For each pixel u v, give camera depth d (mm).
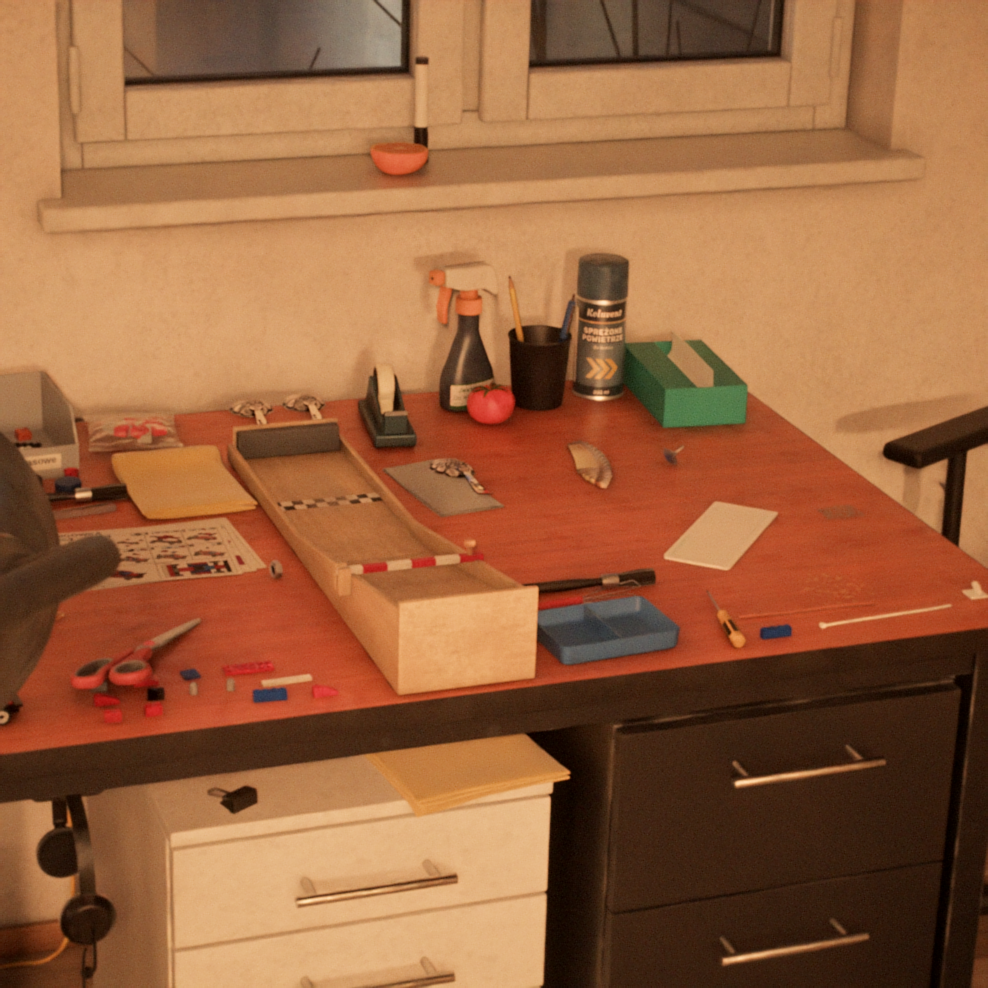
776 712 2565
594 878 2615
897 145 3342
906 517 2843
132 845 2666
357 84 3167
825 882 2659
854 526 2812
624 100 3298
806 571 2688
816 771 2548
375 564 2504
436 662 2374
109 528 2741
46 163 2963
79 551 935
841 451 3482
